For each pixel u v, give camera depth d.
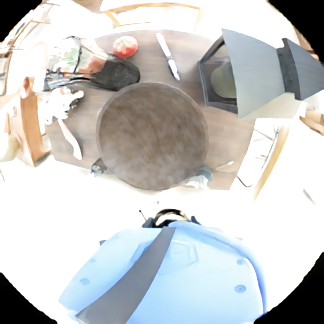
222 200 0.437
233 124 0.263
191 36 0.176
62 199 0.352
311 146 0.137
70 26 0.429
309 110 0.385
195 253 0.053
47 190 0.364
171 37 0.186
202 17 0.196
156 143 0.307
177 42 0.191
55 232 0.230
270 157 0.243
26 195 0.294
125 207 0.384
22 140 0.360
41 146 0.495
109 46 0.207
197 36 0.173
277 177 0.215
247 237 0.265
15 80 0.660
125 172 0.310
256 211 0.363
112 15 0.205
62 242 0.212
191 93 0.249
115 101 0.218
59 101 0.208
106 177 0.512
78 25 0.443
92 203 0.373
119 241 0.072
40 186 0.369
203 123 0.211
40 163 0.513
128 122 0.281
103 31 0.519
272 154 0.235
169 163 0.311
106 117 0.241
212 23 0.403
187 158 0.281
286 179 0.208
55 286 0.079
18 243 0.111
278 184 0.222
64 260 0.166
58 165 0.532
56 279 0.101
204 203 0.424
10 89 0.729
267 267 0.129
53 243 0.195
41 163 0.515
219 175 0.338
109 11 0.173
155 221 0.140
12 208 0.200
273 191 0.235
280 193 0.234
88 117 0.309
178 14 0.409
